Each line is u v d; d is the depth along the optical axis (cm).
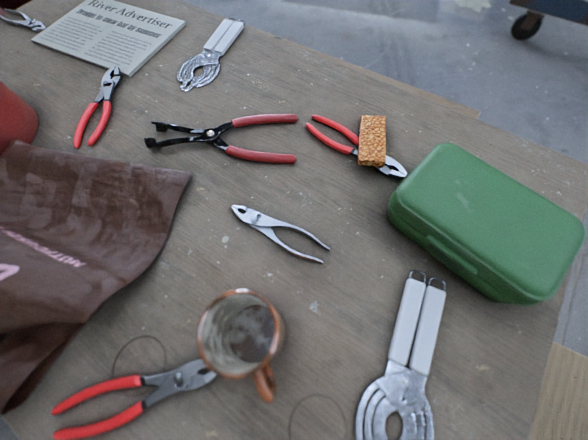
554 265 29.8
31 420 31.1
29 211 42.5
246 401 31.4
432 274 37.1
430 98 89.9
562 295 35.5
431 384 31.7
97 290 31.1
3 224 40.3
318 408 30.9
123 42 59.5
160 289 37.1
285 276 37.5
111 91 52.5
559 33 173.2
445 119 48.9
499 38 172.6
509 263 30.1
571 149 134.6
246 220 40.2
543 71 158.7
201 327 26.1
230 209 42.1
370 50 170.7
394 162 43.6
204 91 53.5
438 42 172.4
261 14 190.2
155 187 41.6
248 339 33.7
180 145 47.8
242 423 30.5
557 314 34.5
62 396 32.1
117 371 33.0
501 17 181.8
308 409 30.9
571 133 138.9
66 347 34.3
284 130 48.7
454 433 29.7
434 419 30.2
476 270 31.8
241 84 54.1
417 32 177.2
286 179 44.2
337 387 31.8
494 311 34.9
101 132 49.0
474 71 160.2
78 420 31.0
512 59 163.8
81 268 32.8
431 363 32.6
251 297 29.6
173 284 37.4
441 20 182.1
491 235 31.5
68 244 38.3
